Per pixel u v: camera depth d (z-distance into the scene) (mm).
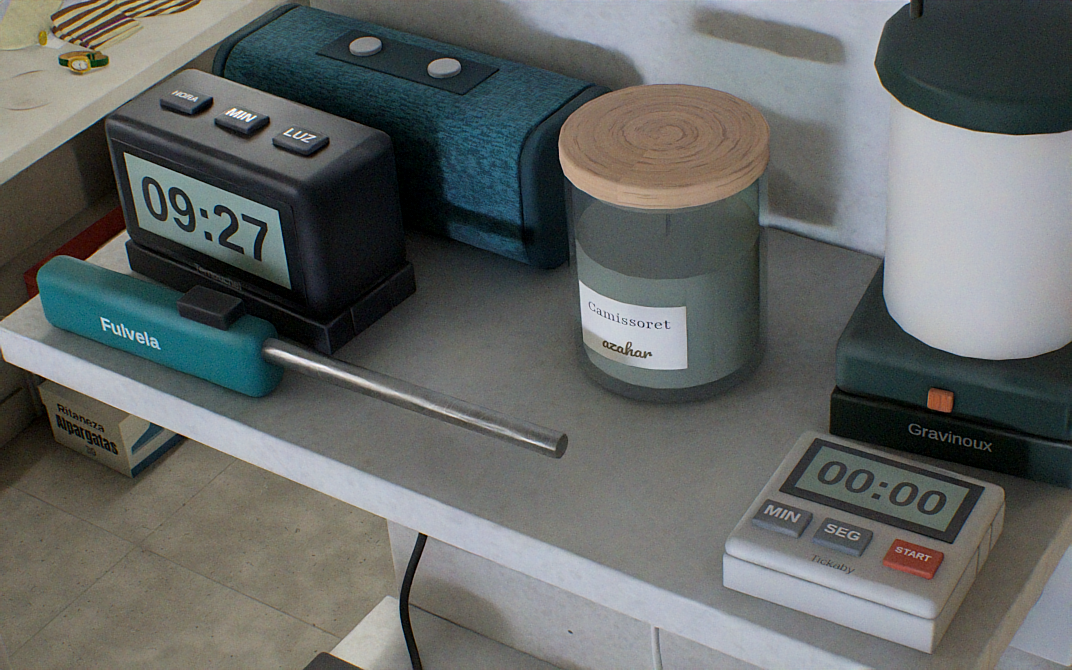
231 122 699
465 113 720
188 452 3066
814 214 742
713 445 648
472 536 632
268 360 672
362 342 709
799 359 684
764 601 586
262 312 715
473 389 682
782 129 728
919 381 619
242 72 773
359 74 749
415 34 808
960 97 557
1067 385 599
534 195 710
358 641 1019
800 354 687
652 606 600
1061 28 572
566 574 615
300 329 705
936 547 571
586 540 614
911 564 563
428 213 749
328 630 2717
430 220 751
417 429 665
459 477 643
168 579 2822
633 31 742
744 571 583
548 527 620
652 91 665
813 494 594
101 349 716
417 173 740
